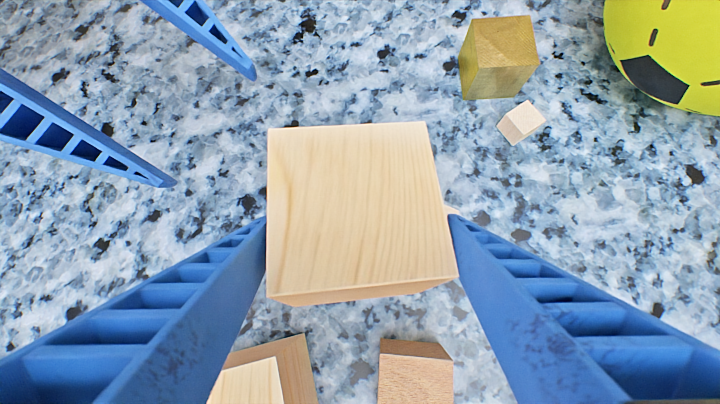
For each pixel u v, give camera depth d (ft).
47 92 1.119
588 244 0.883
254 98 1.062
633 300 0.841
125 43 1.151
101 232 0.980
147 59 1.128
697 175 0.911
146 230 0.972
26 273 0.962
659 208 0.895
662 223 0.885
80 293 0.937
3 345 0.914
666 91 0.770
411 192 0.442
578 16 1.063
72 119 0.443
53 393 0.198
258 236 0.390
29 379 0.194
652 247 0.871
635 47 0.756
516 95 1.006
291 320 0.882
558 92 1.000
